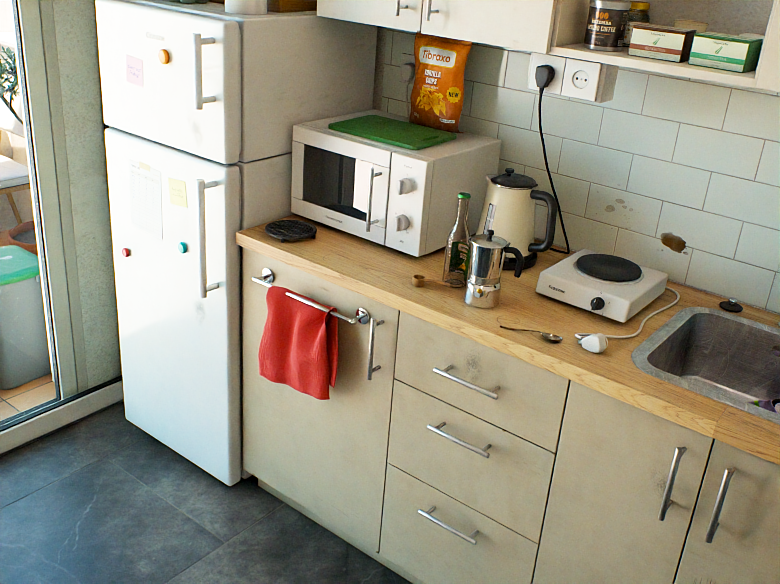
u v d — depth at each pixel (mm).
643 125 2030
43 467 2634
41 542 2327
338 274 1995
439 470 1999
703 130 1942
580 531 1780
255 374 2358
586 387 1666
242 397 2472
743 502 1521
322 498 2325
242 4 2098
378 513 2189
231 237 2211
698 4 1861
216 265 2262
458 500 1987
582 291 1867
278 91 2182
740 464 1504
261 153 2203
